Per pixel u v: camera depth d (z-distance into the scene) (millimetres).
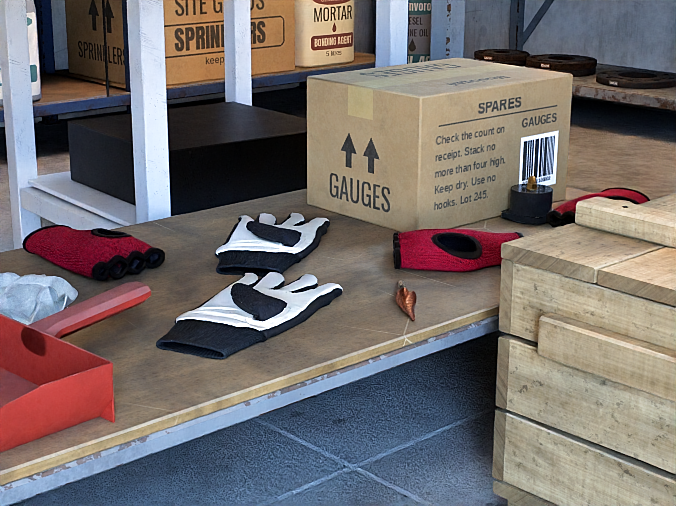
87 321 1094
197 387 1086
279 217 1644
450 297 1328
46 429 976
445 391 1586
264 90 3888
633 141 3154
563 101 1691
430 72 1698
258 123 2018
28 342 1081
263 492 1319
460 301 1315
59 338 1077
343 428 1476
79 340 1197
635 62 3611
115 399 1060
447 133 1548
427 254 1396
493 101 1594
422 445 1432
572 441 1166
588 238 1194
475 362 1683
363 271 1416
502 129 1618
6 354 1112
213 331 1186
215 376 1111
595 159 2943
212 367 1131
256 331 1194
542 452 1197
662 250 1157
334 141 1640
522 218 1614
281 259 1421
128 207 1888
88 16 3182
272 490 1324
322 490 1324
